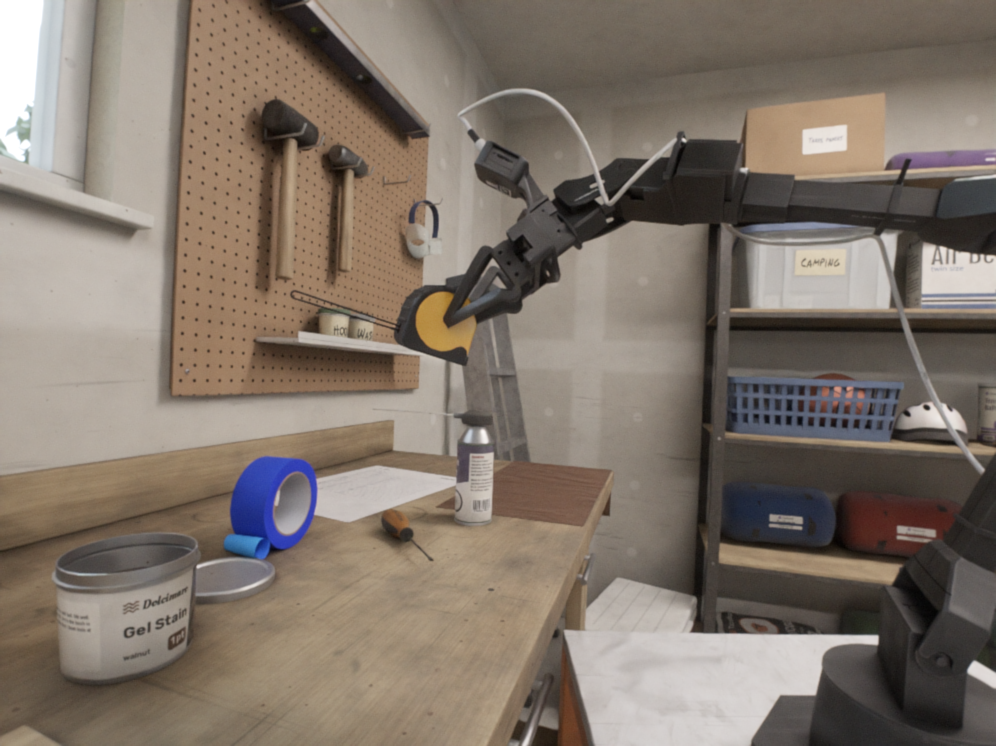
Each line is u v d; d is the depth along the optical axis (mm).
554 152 2317
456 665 387
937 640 313
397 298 1435
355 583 531
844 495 1817
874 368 1912
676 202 428
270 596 490
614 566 2220
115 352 704
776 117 1670
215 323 842
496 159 455
